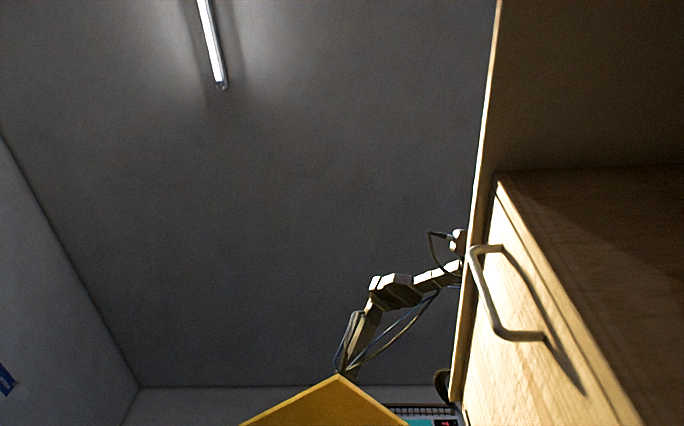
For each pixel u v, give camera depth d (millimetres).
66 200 2549
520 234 416
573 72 434
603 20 406
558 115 460
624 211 412
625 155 483
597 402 283
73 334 2830
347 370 927
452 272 897
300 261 2746
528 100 452
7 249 2339
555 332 345
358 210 2506
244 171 2389
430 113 2158
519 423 439
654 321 297
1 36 2028
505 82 442
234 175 2406
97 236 2696
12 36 2026
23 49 2058
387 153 2292
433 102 2125
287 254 2717
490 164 496
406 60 2016
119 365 3329
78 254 2787
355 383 957
